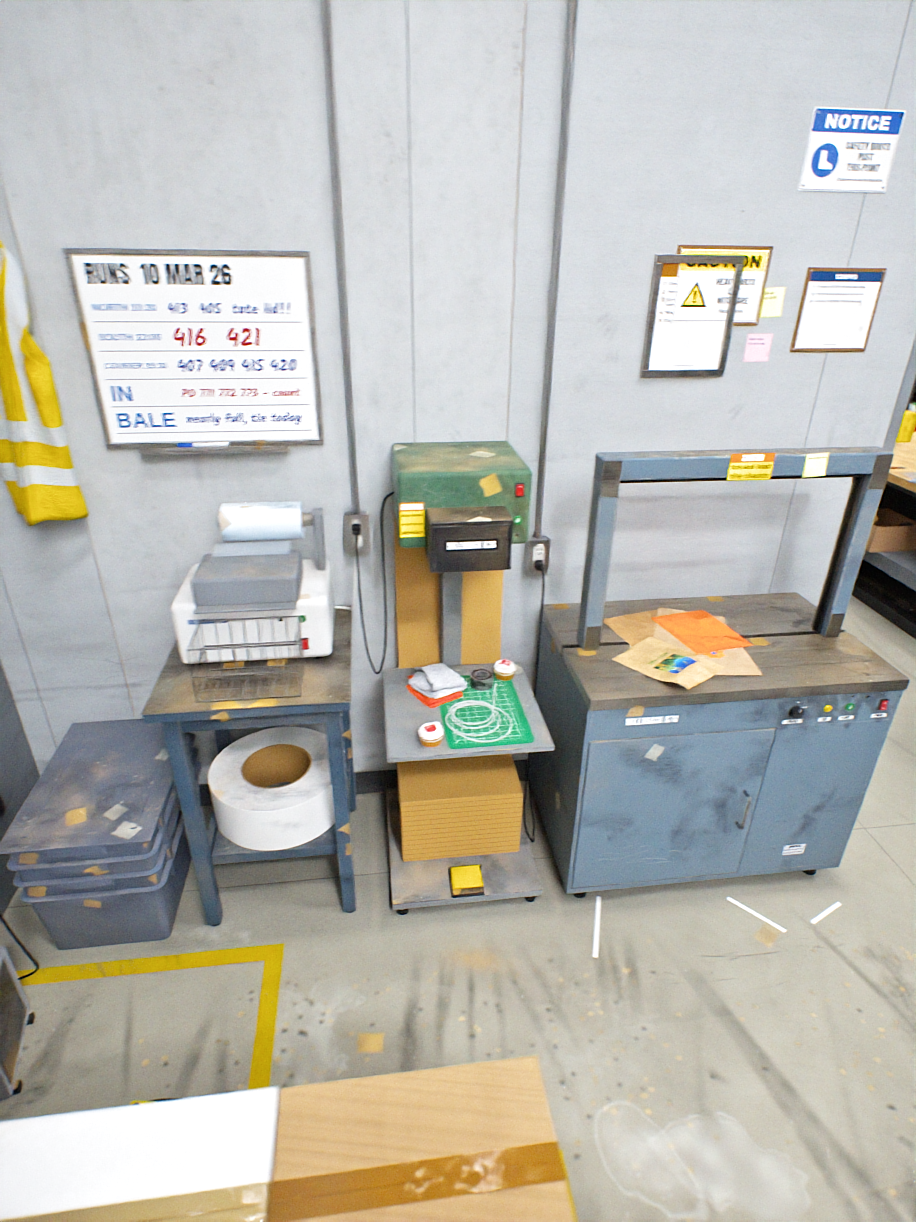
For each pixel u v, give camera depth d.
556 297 1.871
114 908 1.944
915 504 4.057
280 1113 1.025
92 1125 1.008
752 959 2.013
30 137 1.589
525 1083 1.066
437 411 1.990
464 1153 0.982
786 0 1.653
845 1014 1.869
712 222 1.855
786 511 2.283
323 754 2.183
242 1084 1.694
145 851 1.866
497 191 1.757
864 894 2.224
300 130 1.648
